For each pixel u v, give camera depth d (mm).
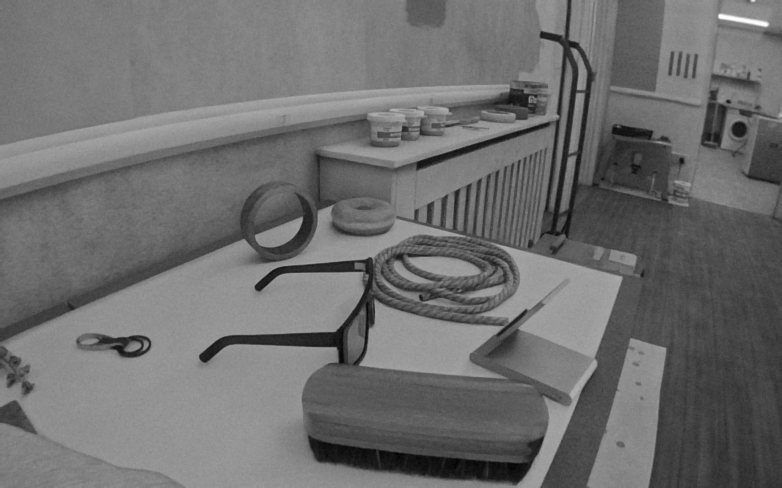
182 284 535
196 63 601
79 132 476
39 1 395
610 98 4111
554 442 324
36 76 421
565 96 2966
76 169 478
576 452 313
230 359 407
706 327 1839
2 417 294
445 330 466
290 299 515
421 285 521
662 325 1863
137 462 285
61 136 458
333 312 493
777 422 1248
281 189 572
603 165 4000
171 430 318
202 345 424
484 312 502
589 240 2795
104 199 537
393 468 296
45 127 447
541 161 1645
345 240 681
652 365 1592
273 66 723
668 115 3850
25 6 384
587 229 2984
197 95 618
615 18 3740
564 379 375
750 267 2480
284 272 513
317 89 826
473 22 1292
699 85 3598
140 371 379
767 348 1663
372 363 414
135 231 588
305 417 294
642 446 1219
